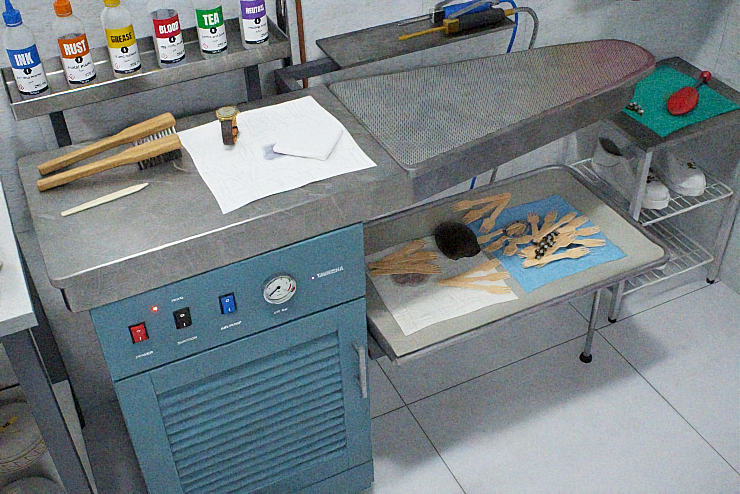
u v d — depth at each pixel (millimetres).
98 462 2119
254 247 1409
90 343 2133
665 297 2530
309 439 1773
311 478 1846
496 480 2045
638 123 2160
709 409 2196
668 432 2143
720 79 2345
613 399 2231
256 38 1707
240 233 1379
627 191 2329
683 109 2164
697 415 2182
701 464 2065
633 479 2037
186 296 1404
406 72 1729
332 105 1632
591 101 1642
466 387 2277
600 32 2296
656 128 2137
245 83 1909
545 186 2122
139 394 1483
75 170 1437
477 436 2149
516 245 1956
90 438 2178
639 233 1942
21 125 1738
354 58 1828
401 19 1995
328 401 1727
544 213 2049
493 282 1858
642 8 2314
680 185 2333
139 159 1456
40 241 1325
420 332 1746
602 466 2068
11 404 1950
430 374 2317
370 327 1716
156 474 1619
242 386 1590
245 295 1461
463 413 2208
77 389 2199
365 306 1610
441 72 1725
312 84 1988
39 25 1641
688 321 2449
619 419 2179
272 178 1442
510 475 2055
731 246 2499
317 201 1396
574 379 2289
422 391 2271
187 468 1658
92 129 1811
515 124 1562
